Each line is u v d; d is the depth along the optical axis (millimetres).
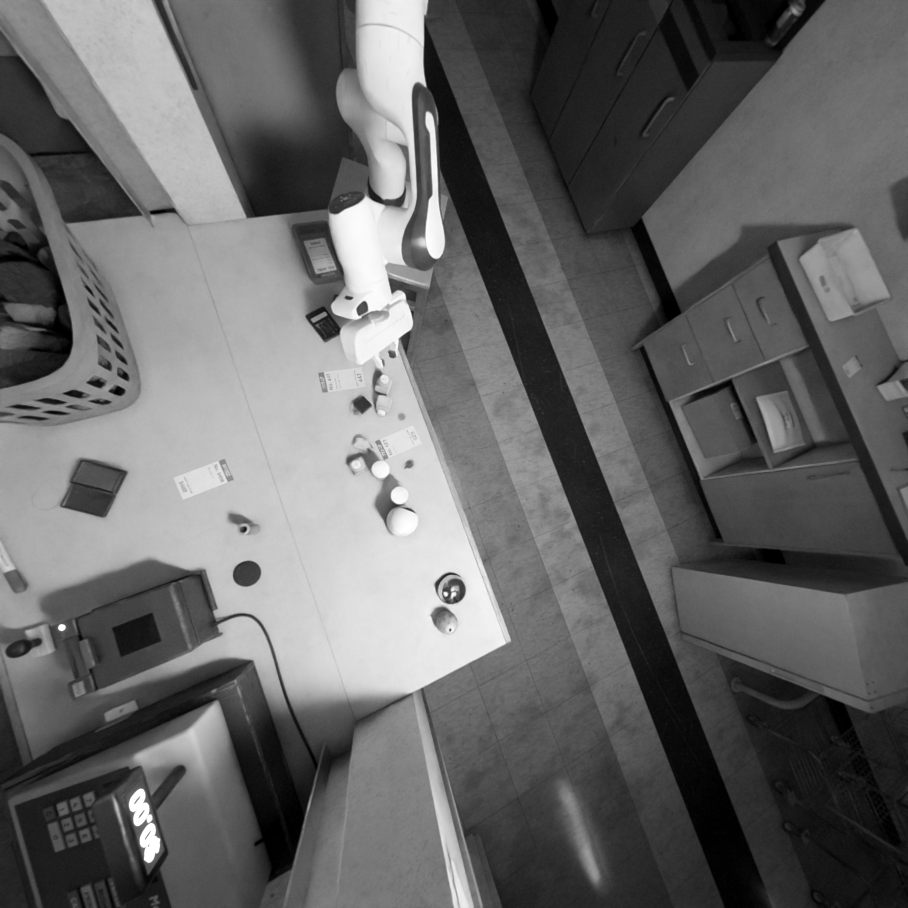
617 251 2445
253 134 1185
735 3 1544
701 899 1926
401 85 537
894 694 1342
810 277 1457
